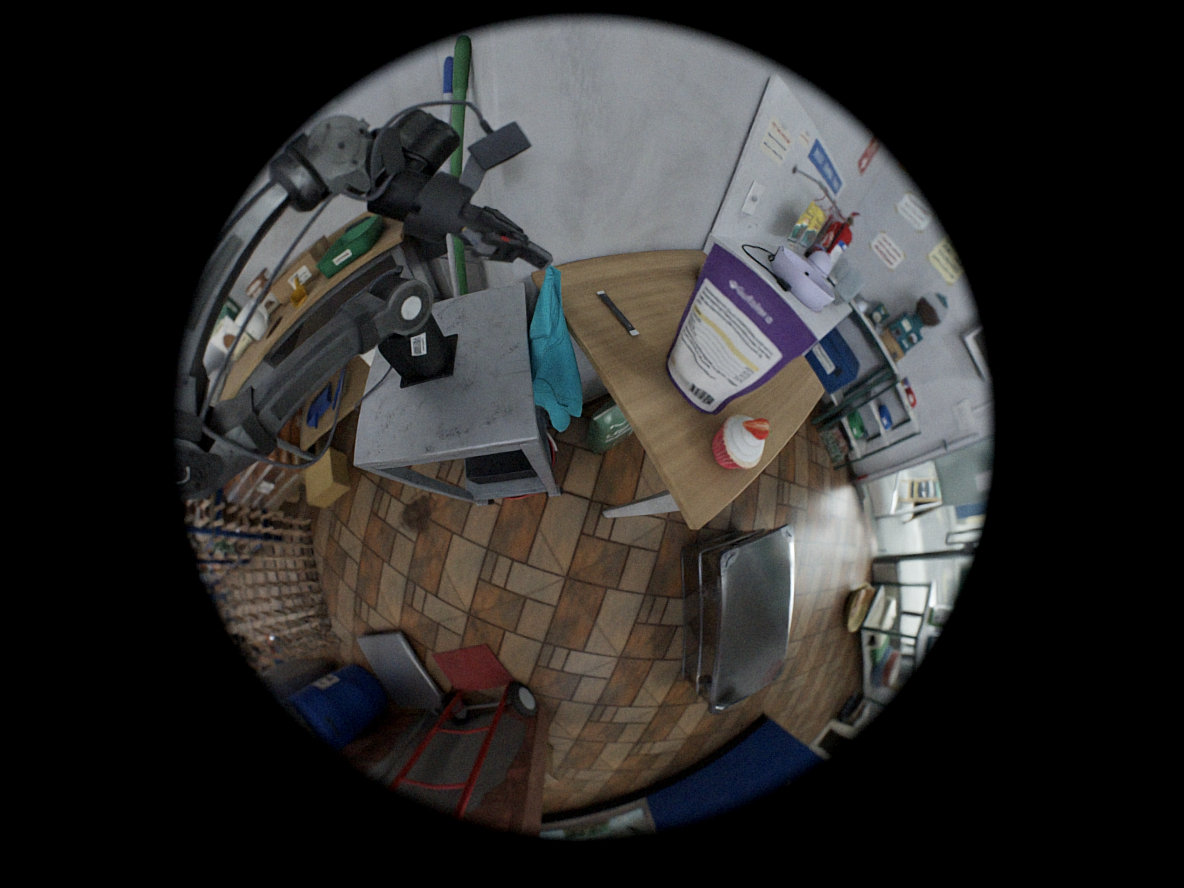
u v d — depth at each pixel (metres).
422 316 0.211
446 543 0.900
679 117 0.139
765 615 0.535
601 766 0.366
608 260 0.421
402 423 0.272
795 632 0.712
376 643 0.544
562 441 1.114
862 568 0.815
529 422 0.284
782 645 0.462
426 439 0.267
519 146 0.094
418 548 0.870
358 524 0.852
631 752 0.427
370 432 0.262
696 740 0.430
